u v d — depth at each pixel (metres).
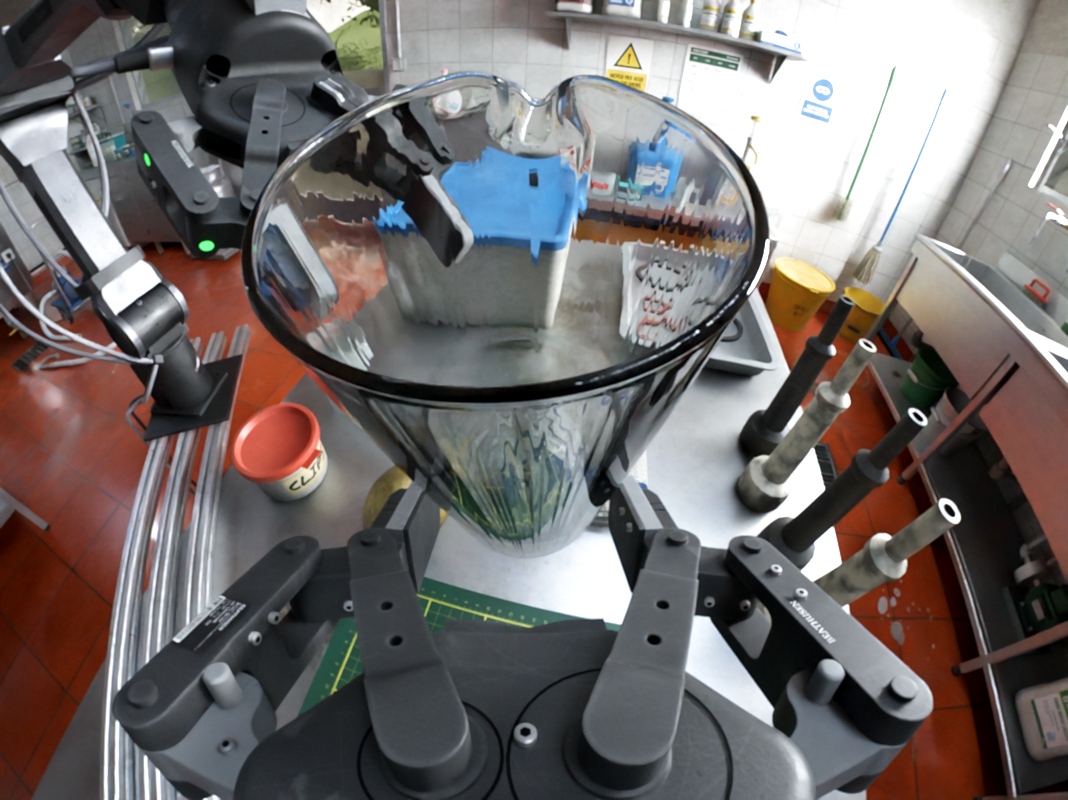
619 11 1.456
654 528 0.101
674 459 0.442
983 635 0.780
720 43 1.564
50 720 0.565
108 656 0.212
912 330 2.036
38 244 0.229
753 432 0.433
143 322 0.324
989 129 1.286
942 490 1.205
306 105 0.136
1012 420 0.884
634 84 1.826
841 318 0.316
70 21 0.121
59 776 0.139
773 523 0.344
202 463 0.369
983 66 1.108
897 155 1.626
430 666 0.050
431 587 0.325
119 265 0.298
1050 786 0.458
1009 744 0.527
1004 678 0.666
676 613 0.063
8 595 0.764
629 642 0.058
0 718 0.494
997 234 1.332
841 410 0.289
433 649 0.056
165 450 0.387
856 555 0.213
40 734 0.524
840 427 1.656
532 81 1.930
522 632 0.068
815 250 2.177
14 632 0.690
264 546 0.335
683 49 1.637
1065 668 0.619
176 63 0.111
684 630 0.059
